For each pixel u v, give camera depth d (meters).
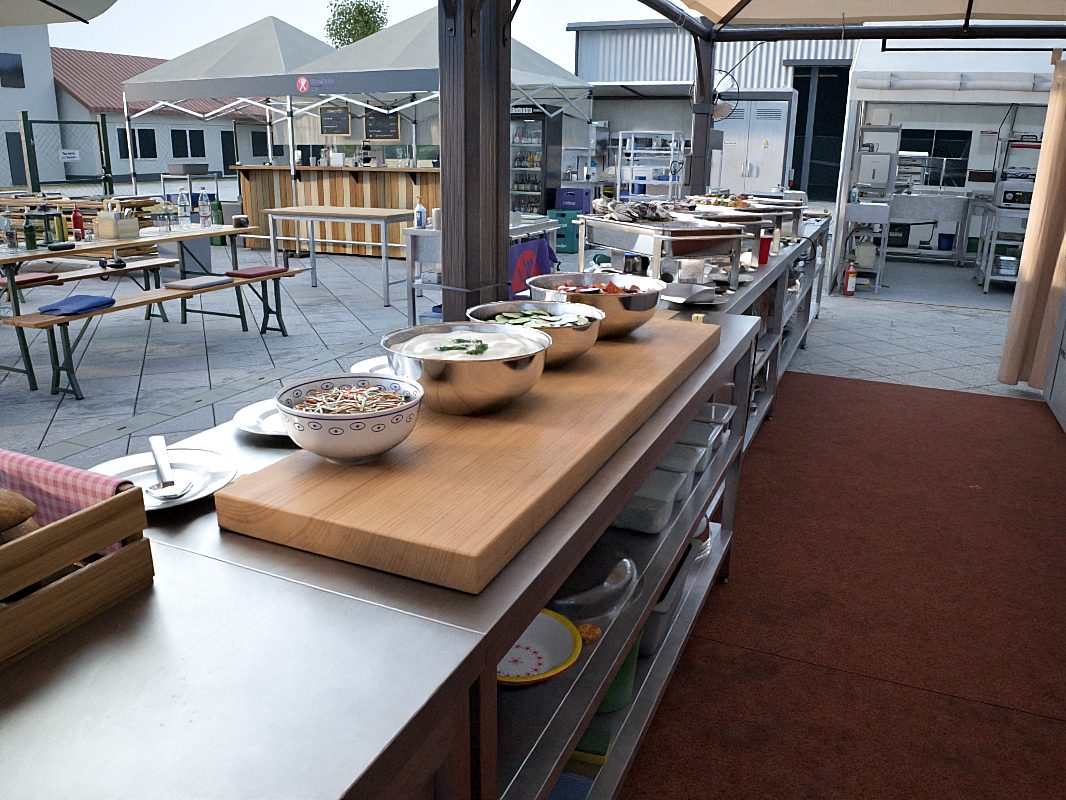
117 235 5.160
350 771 0.610
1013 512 3.133
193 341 5.757
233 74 10.012
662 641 1.950
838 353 5.682
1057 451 3.805
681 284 2.581
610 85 13.146
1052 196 4.383
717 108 5.278
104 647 0.754
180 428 3.964
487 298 2.589
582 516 1.053
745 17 4.681
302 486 1.008
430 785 0.795
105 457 3.574
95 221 5.211
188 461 1.177
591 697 1.253
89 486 0.848
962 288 8.692
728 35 4.833
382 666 0.739
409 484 1.020
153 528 0.997
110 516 0.805
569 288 1.879
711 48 4.873
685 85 12.744
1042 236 4.459
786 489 3.337
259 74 9.798
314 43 11.251
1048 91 6.789
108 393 4.510
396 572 0.897
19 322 4.105
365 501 0.968
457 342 1.351
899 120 10.934
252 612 0.820
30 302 7.162
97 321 6.390
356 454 1.038
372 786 0.624
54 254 4.529
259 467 1.196
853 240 11.596
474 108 2.285
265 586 0.870
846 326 6.595
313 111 13.039
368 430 1.016
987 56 7.359
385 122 12.427
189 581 0.876
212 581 0.878
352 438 1.015
